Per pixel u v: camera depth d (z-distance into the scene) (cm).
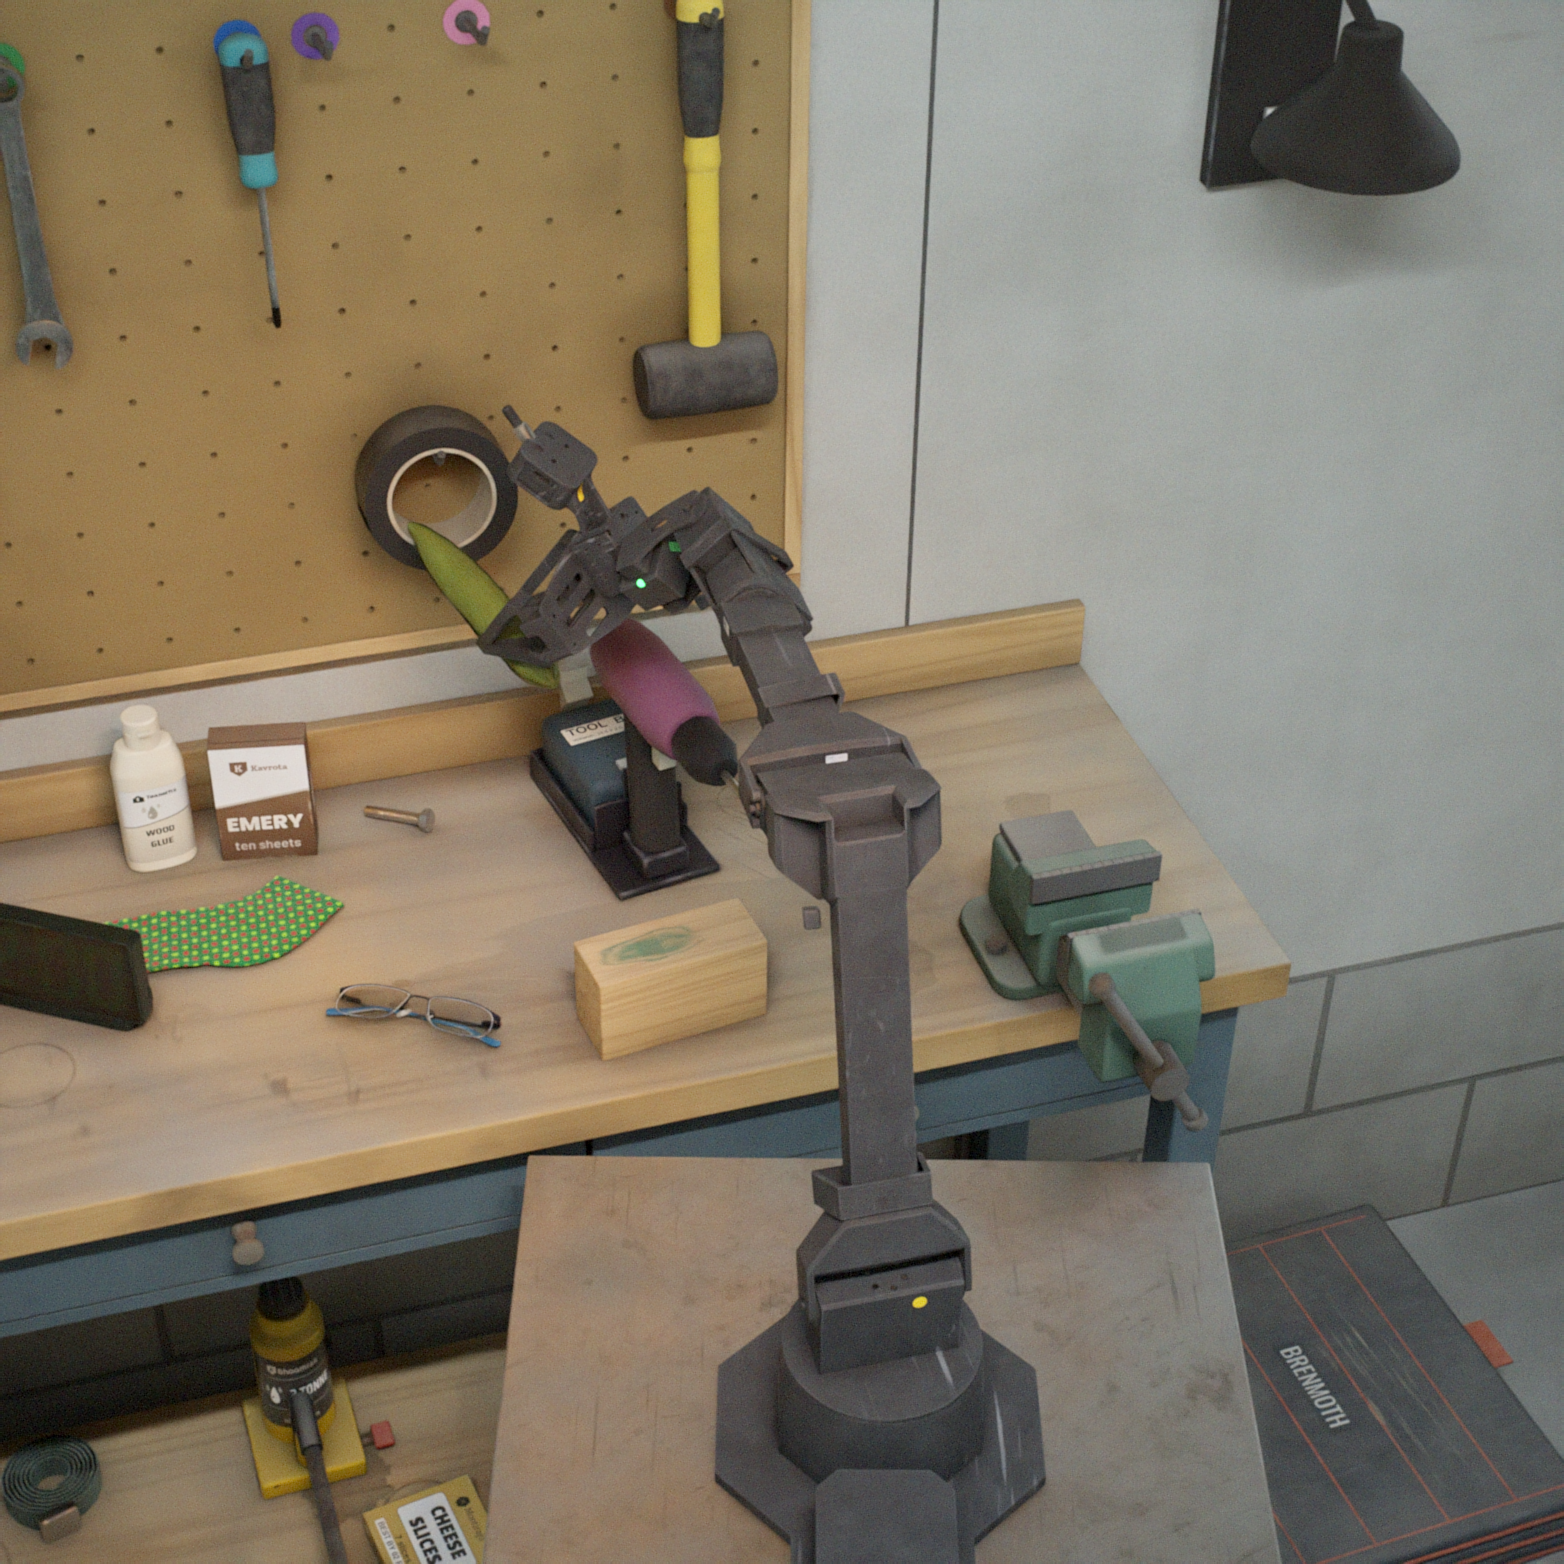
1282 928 261.0
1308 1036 270.7
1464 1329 269.4
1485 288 222.5
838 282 203.4
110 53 174.1
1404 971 269.3
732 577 166.9
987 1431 162.9
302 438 194.8
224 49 172.1
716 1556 156.2
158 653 201.7
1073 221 206.6
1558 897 270.7
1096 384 216.2
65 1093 185.1
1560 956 275.4
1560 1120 291.7
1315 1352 266.5
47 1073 186.8
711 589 167.8
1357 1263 276.5
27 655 198.4
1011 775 217.2
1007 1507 158.2
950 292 207.0
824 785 147.9
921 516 218.7
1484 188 216.5
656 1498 159.5
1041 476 220.0
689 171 186.5
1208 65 202.1
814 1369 157.4
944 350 209.9
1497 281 222.4
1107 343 214.2
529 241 191.0
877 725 153.7
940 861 207.7
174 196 181.1
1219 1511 159.2
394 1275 251.1
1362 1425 259.0
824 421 210.4
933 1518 152.0
